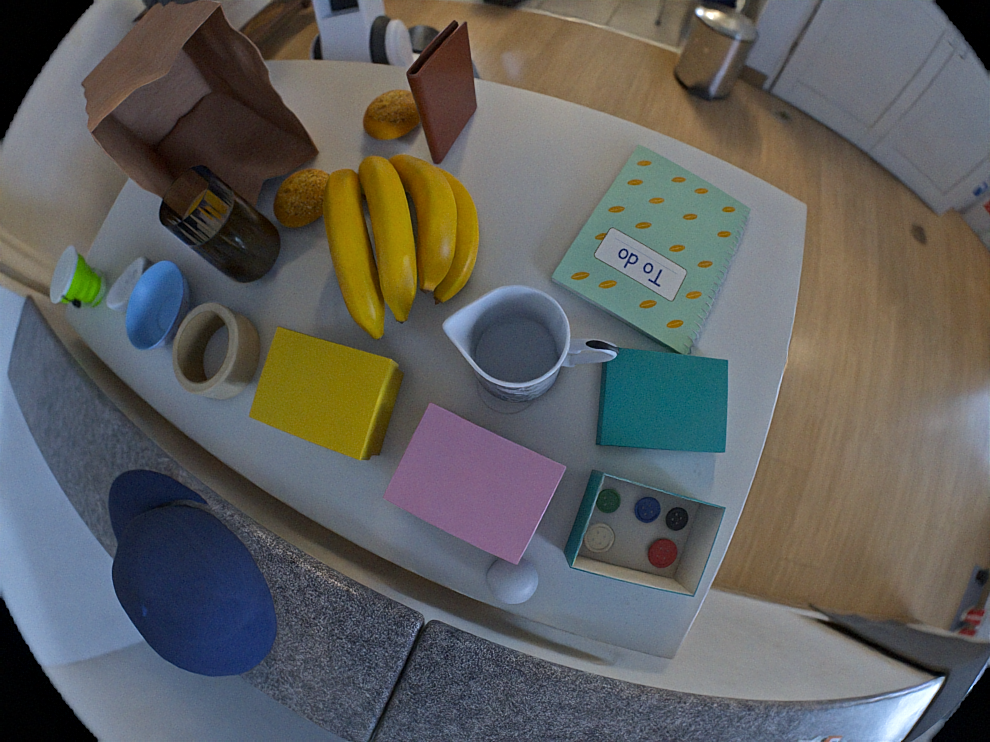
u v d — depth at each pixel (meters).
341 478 0.366
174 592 0.210
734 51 1.051
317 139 0.442
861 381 1.110
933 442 1.055
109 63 0.230
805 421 1.092
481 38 1.406
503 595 0.307
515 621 0.386
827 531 1.022
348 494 0.363
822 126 1.325
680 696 0.272
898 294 1.170
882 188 1.267
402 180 0.361
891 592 0.953
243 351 0.358
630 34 1.408
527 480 0.311
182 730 0.573
